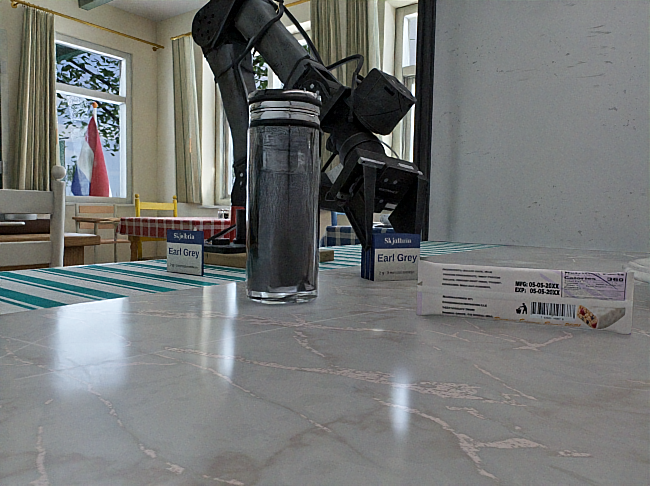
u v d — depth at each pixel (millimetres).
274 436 187
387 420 204
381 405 219
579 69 1269
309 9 3723
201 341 318
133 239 3607
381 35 3377
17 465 164
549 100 1323
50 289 518
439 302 401
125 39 4553
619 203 1239
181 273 658
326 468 165
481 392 238
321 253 833
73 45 4234
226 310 416
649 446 187
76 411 207
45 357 280
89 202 4384
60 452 173
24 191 1183
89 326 353
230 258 741
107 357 281
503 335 350
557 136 1305
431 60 1473
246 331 346
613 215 1244
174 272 664
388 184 654
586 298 364
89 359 277
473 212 1450
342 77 3472
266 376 254
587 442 188
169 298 466
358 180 632
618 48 1222
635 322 403
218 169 4584
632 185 1229
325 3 3453
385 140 3450
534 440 189
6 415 202
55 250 1251
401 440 186
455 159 1488
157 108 4837
